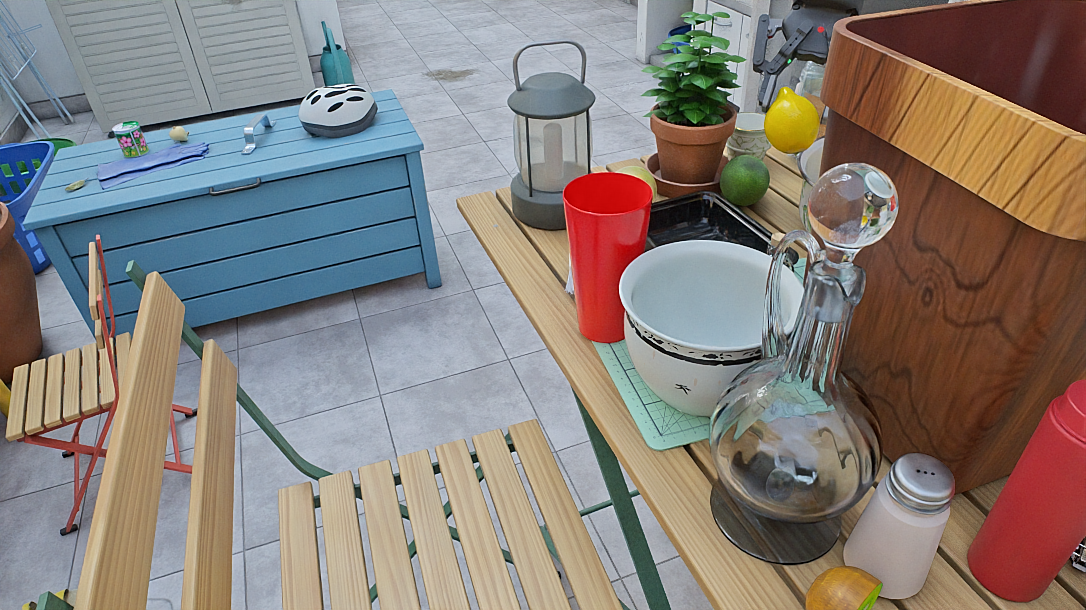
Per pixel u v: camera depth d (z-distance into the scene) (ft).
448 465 3.094
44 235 5.172
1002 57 1.893
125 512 1.595
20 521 4.717
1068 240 1.236
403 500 4.752
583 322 2.334
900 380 1.748
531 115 2.676
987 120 1.279
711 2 9.332
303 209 5.846
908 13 1.712
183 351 6.135
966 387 1.541
